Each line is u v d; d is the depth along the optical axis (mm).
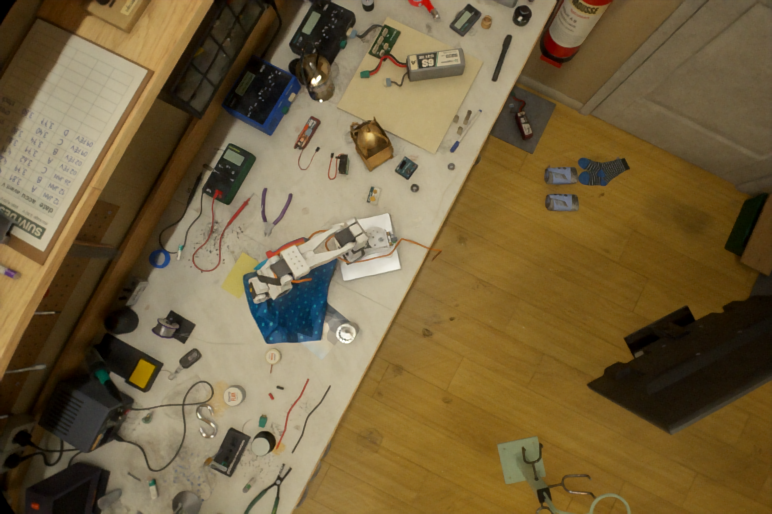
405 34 999
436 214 970
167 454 930
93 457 930
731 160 1682
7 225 484
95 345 922
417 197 975
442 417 1760
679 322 1772
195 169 983
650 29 1277
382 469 1744
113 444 932
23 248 492
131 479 925
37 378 867
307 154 985
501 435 1753
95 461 929
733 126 1501
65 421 847
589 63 1550
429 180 978
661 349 1610
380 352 1784
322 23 969
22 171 500
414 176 979
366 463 1746
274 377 943
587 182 1832
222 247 968
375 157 910
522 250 1817
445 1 1015
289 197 968
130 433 934
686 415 1170
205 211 975
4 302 490
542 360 1777
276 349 942
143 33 517
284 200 976
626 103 1666
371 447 1751
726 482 1730
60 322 858
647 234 1819
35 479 925
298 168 982
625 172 1843
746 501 1722
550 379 1770
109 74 509
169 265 965
